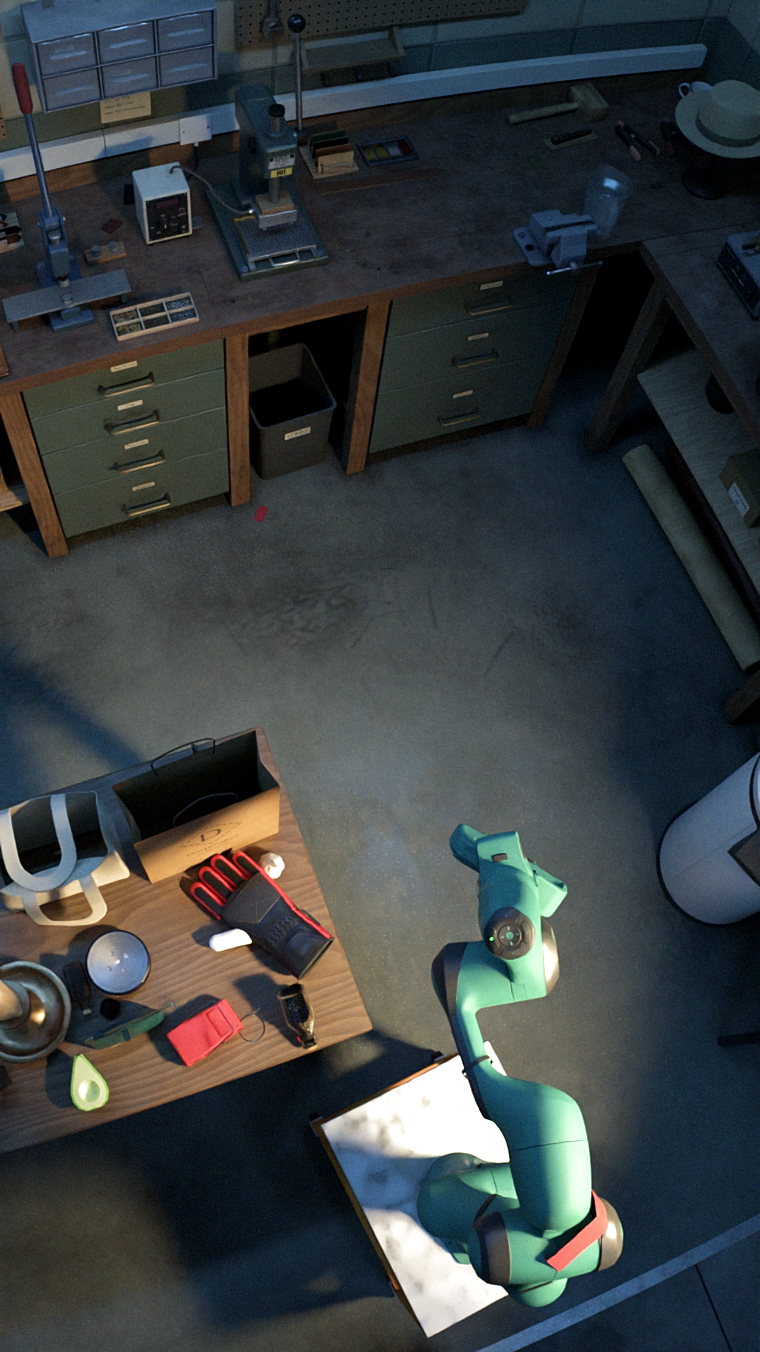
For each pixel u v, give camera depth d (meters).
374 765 2.993
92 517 3.047
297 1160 2.532
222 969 1.992
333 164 2.716
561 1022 2.739
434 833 2.927
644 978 2.806
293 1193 2.496
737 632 3.174
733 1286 2.472
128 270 2.535
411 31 2.604
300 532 3.281
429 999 2.735
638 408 3.618
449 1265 1.912
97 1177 2.463
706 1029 2.760
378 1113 2.027
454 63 2.751
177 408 2.754
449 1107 2.044
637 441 3.557
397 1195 1.962
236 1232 2.442
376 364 2.915
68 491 2.892
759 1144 2.636
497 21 2.662
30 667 3.014
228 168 2.718
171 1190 2.469
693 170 2.876
